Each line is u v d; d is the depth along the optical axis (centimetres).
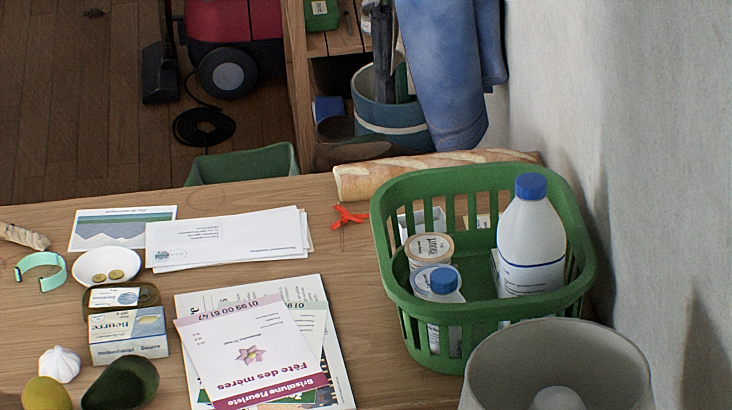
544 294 219.0
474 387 178.1
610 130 216.0
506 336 176.5
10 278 249.9
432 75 288.4
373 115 363.9
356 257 249.9
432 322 221.1
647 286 204.3
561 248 220.3
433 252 237.1
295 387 225.9
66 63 476.7
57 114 454.9
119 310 238.1
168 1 453.4
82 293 246.2
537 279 221.5
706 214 174.0
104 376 222.8
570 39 235.7
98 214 261.8
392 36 349.9
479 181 244.1
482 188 244.6
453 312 217.7
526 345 178.8
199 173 380.0
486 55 291.1
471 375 175.3
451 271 224.0
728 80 160.9
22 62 478.4
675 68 180.2
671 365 196.1
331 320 237.3
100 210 262.6
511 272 221.5
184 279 247.7
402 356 231.4
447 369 226.4
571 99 239.6
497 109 310.9
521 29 275.4
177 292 245.3
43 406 219.8
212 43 450.5
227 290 244.0
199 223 257.4
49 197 423.3
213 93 453.7
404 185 242.1
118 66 473.8
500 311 218.3
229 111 451.9
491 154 261.3
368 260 249.2
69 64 476.1
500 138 311.0
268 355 231.5
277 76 464.9
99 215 261.5
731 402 171.7
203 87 452.6
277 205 261.6
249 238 253.7
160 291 245.6
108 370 223.0
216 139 439.5
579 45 229.9
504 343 177.1
